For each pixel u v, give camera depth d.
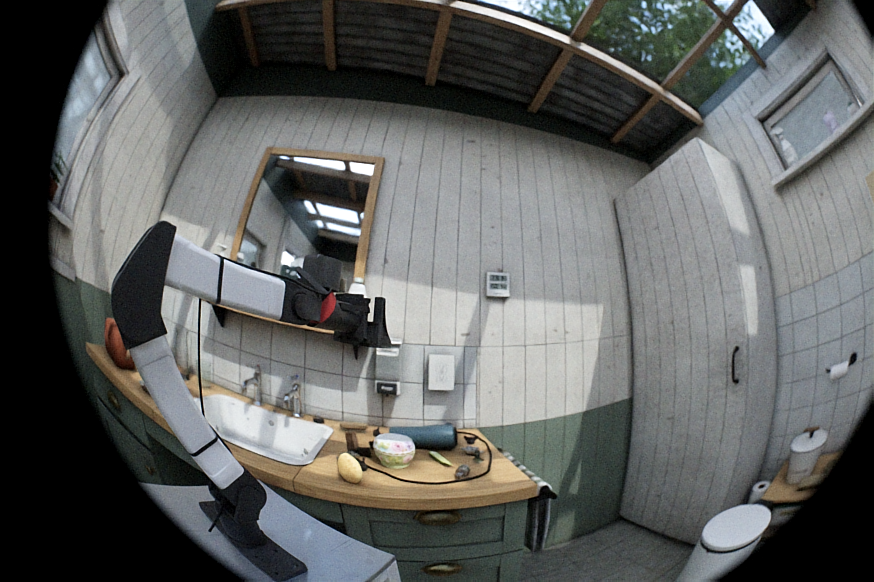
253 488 0.126
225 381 0.622
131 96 0.338
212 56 0.853
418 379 0.893
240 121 1.058
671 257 1.044
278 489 0.258
